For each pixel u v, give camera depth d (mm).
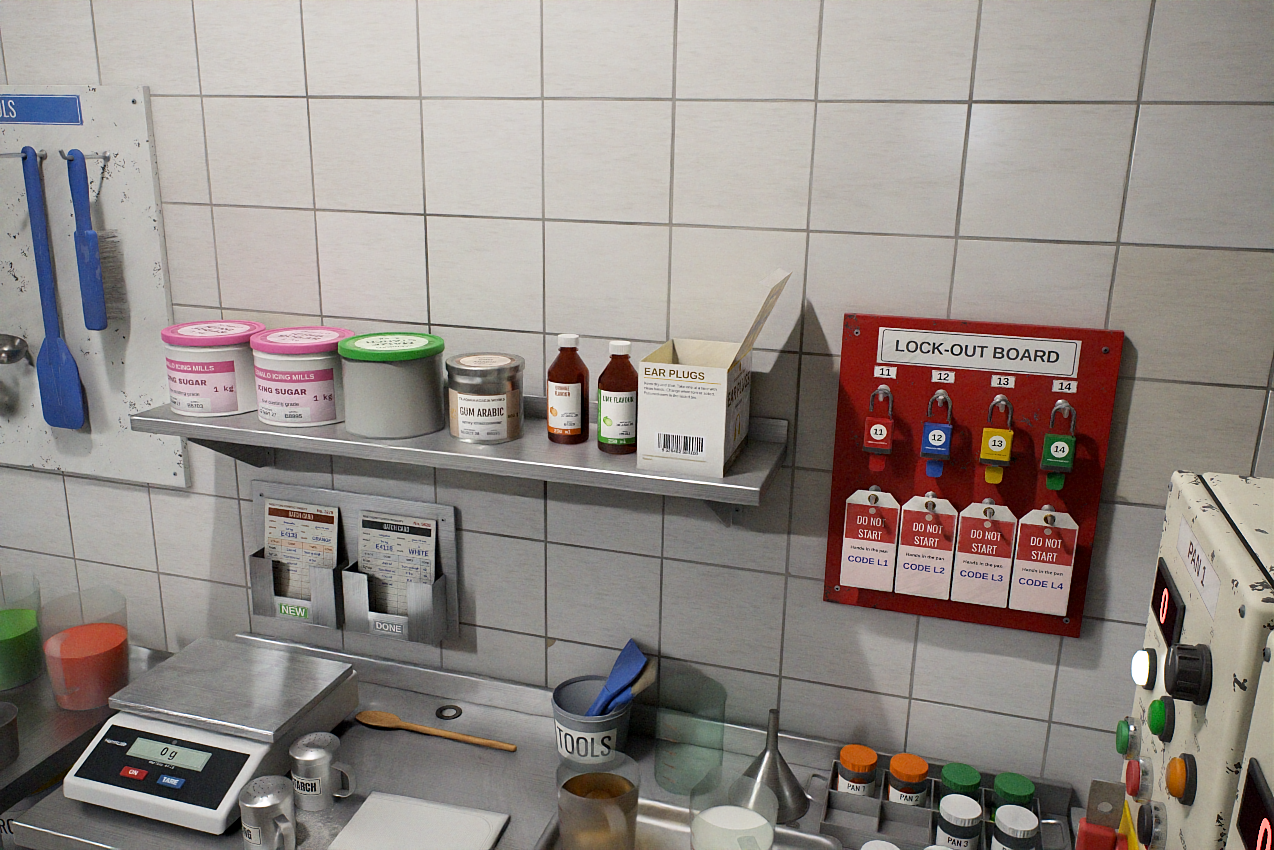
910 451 1474
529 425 1609
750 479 1376
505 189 1579
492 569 1762
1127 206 1329
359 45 1591
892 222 1421
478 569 1771
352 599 1791
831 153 1422
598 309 1584
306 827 1495
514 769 1637
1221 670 544
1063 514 1403
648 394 1381
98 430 1927
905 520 1471
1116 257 1349
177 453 1884
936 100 1366
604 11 1466
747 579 1624
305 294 1734
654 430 1391
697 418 1368
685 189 1496
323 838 1472
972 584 1465
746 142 1453
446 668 1845
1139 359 1371
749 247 1489
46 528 2054
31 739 1733
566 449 1492
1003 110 1344
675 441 1386
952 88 1356
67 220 1824
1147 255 1337
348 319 1723
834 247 1453
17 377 1953
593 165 1528
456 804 1551
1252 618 508
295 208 1700
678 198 1502
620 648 1726
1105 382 1372
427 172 1611
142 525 1976
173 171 1751
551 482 1685
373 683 1879
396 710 1797
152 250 1786
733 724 1679
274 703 1608
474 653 1818
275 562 1857
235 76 1669
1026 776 1556
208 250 1771
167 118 1728
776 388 1531
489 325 1646
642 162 1505
